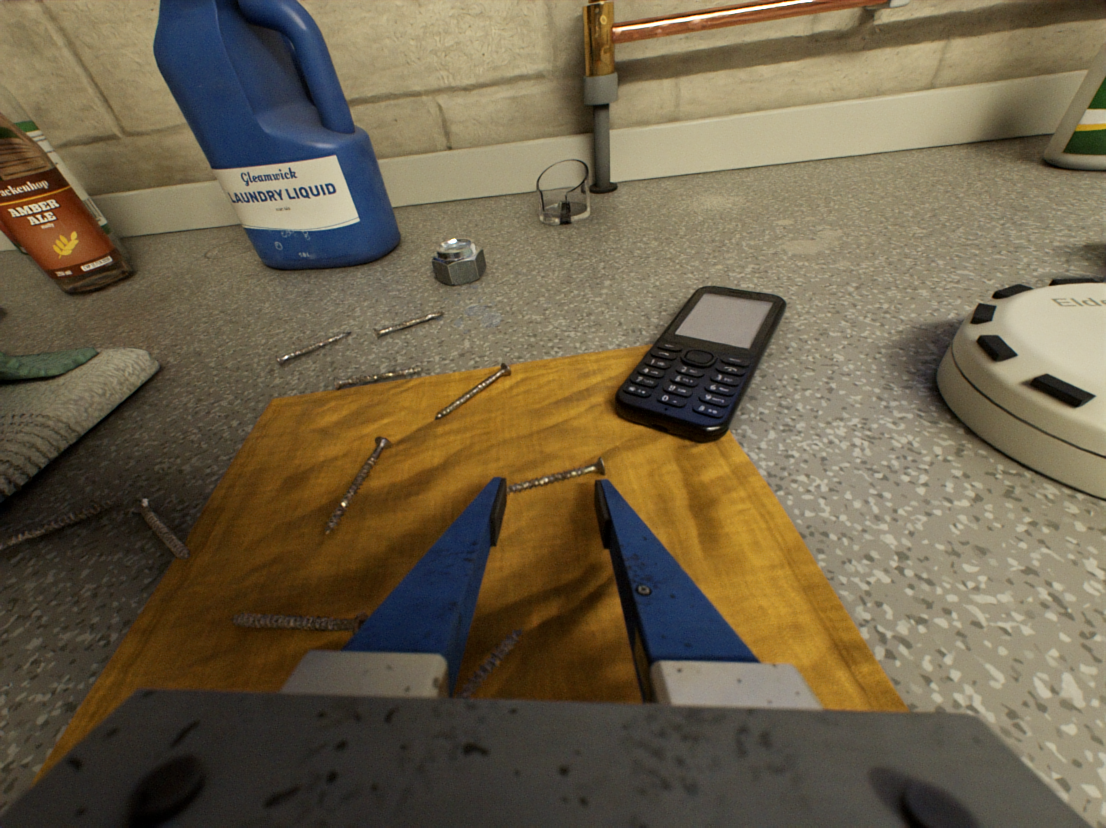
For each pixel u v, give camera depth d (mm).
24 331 382
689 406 192
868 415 193
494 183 514
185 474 217
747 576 145
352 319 323
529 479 186
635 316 279
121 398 265
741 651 81
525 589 150
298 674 73
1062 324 169
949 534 148
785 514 160
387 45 451
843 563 145
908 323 239
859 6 382
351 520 182
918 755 51
